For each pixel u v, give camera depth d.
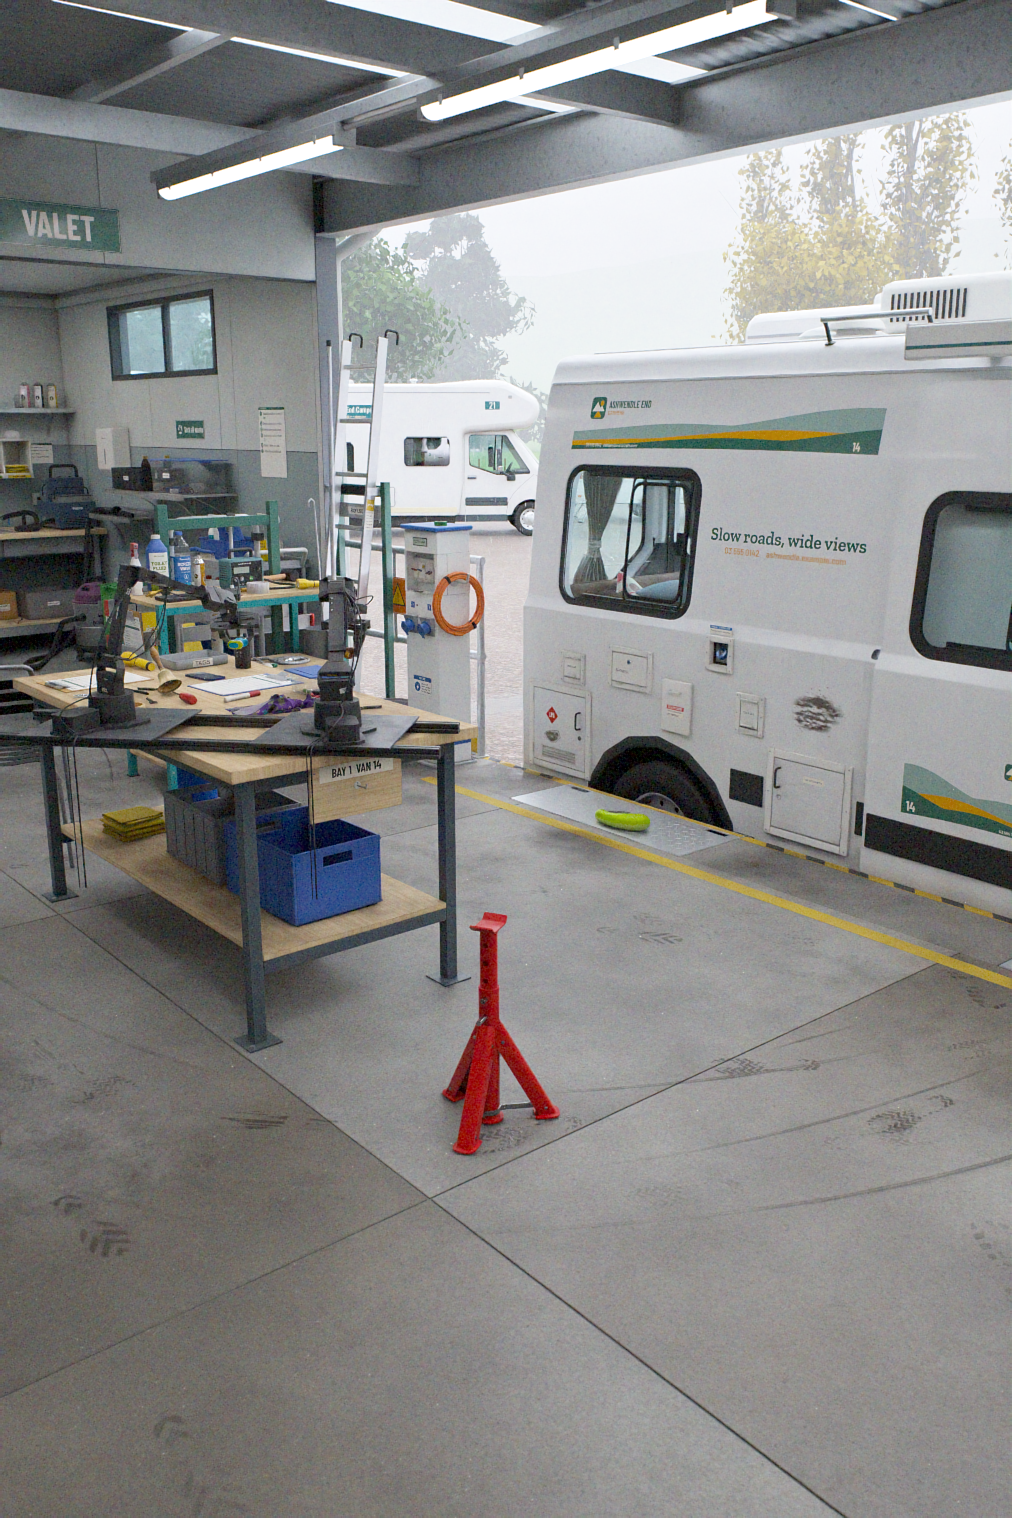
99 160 6.013
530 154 5.517
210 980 3.911
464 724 3.736
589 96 4.570
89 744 3.465
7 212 5.797
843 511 4.877
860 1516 1.991
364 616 6.819
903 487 4.564
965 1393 2.244
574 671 6.077
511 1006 3.736
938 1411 2.203
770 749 5.226
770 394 5.144
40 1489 2.042
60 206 5.938
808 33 4.445
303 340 7.045
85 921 4.376
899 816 4.694
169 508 8.676
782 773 5.197
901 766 4.651
